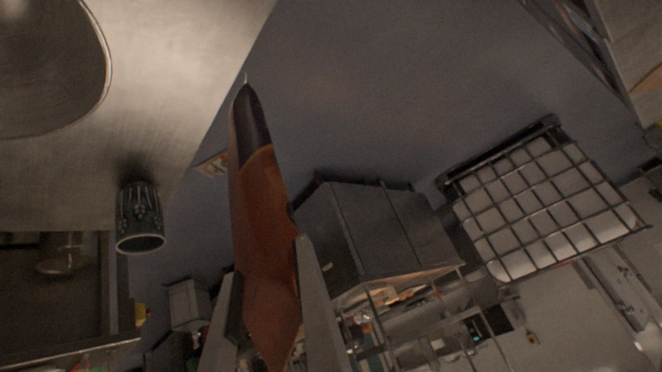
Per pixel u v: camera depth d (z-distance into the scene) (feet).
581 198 8.678
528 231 9.096
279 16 4.241
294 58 4.877
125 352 4.641
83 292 5.823
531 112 9.081
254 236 0.446
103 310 5.648
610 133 13.063
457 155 9.864
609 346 10.649
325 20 4.514
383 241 7.523
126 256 4.845
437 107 7.286
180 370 13.684
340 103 6.079
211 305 11.961
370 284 6.773
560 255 8.795
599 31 1.999
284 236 0.444
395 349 16.837
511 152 9.959
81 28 0.902
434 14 5.060
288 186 8.031
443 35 5.498
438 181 10.717
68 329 5.418
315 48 4.852
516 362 12.659
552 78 7.901
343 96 5.945
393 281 7.494
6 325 5.011
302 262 0.371
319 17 4.445
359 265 6.575
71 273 5.726
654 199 21.432
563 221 8.748
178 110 1.374
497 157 10.020
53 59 0.972
